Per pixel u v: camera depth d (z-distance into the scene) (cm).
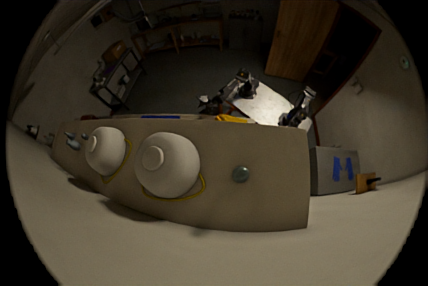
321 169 85.0
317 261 6.2
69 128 29.7
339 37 327.3
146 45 298.0
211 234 16.4
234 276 6.6
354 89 89.5
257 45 258.0
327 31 104.6
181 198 20.3
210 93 232.6
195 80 247.6
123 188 21.4
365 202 20.8
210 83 241.6
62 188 10.9
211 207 19.8
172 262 7.7
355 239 6.4
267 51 276.1
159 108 230.0
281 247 11.4
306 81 235.9
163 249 9.6
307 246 10.0
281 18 120.5
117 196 20.8
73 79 111.5
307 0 72.5
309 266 5.9
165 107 229.5
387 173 42.5
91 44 119.6
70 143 21.7
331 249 7.2
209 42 263.3
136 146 24.3
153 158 16.6
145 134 25.1
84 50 110.0
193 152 20.9
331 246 7.8
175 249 10.2
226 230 18.3
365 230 6.7
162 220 18.8
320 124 178.2
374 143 66.0
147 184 16.4
